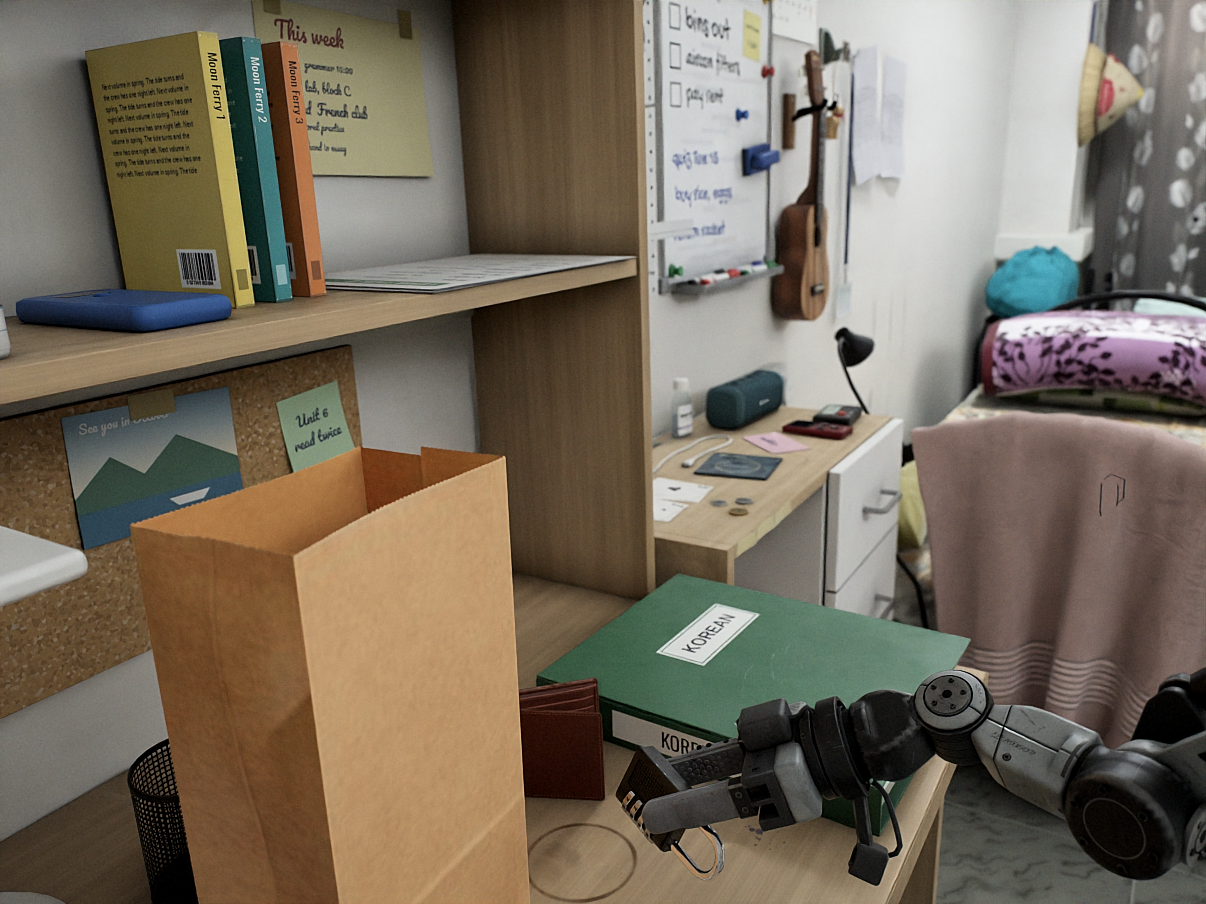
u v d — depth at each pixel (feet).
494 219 3.471
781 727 1.781
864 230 7.888
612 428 3.432
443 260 3.249
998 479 5.201
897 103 8.247
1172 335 8.766
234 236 2.161
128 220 2.320
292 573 1.297
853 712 1.765
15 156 2.178
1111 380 8.910
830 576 4.551
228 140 2.119
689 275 5.196
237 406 2.761
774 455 4.663
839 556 4.529
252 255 2.282
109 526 2.458
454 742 1.678
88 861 2.274
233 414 2.752
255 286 2.305
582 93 3.149
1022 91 12.574
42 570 1.294
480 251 3.543
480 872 1.785
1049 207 12.756
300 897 1.508
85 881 2.208
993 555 5.286
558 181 3.285
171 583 1.423
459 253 3.524
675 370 5.252
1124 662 5.137
